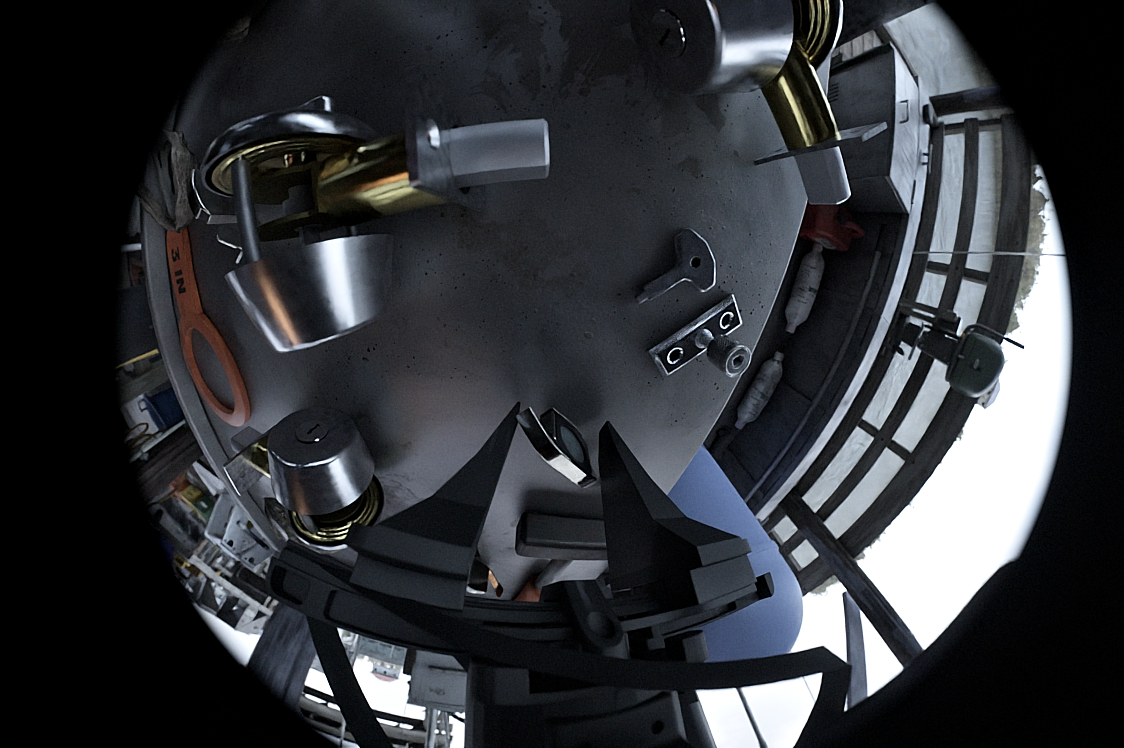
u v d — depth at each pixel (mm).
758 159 89
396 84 59
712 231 103
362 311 58
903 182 473
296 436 68
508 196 87
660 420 136
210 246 51
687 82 60
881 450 1253
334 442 79
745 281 115
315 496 62
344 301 52
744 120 85
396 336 97
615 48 68
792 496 1837
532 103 74
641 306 111
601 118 80
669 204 97
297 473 58
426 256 89
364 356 97
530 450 130
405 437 116
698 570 54
